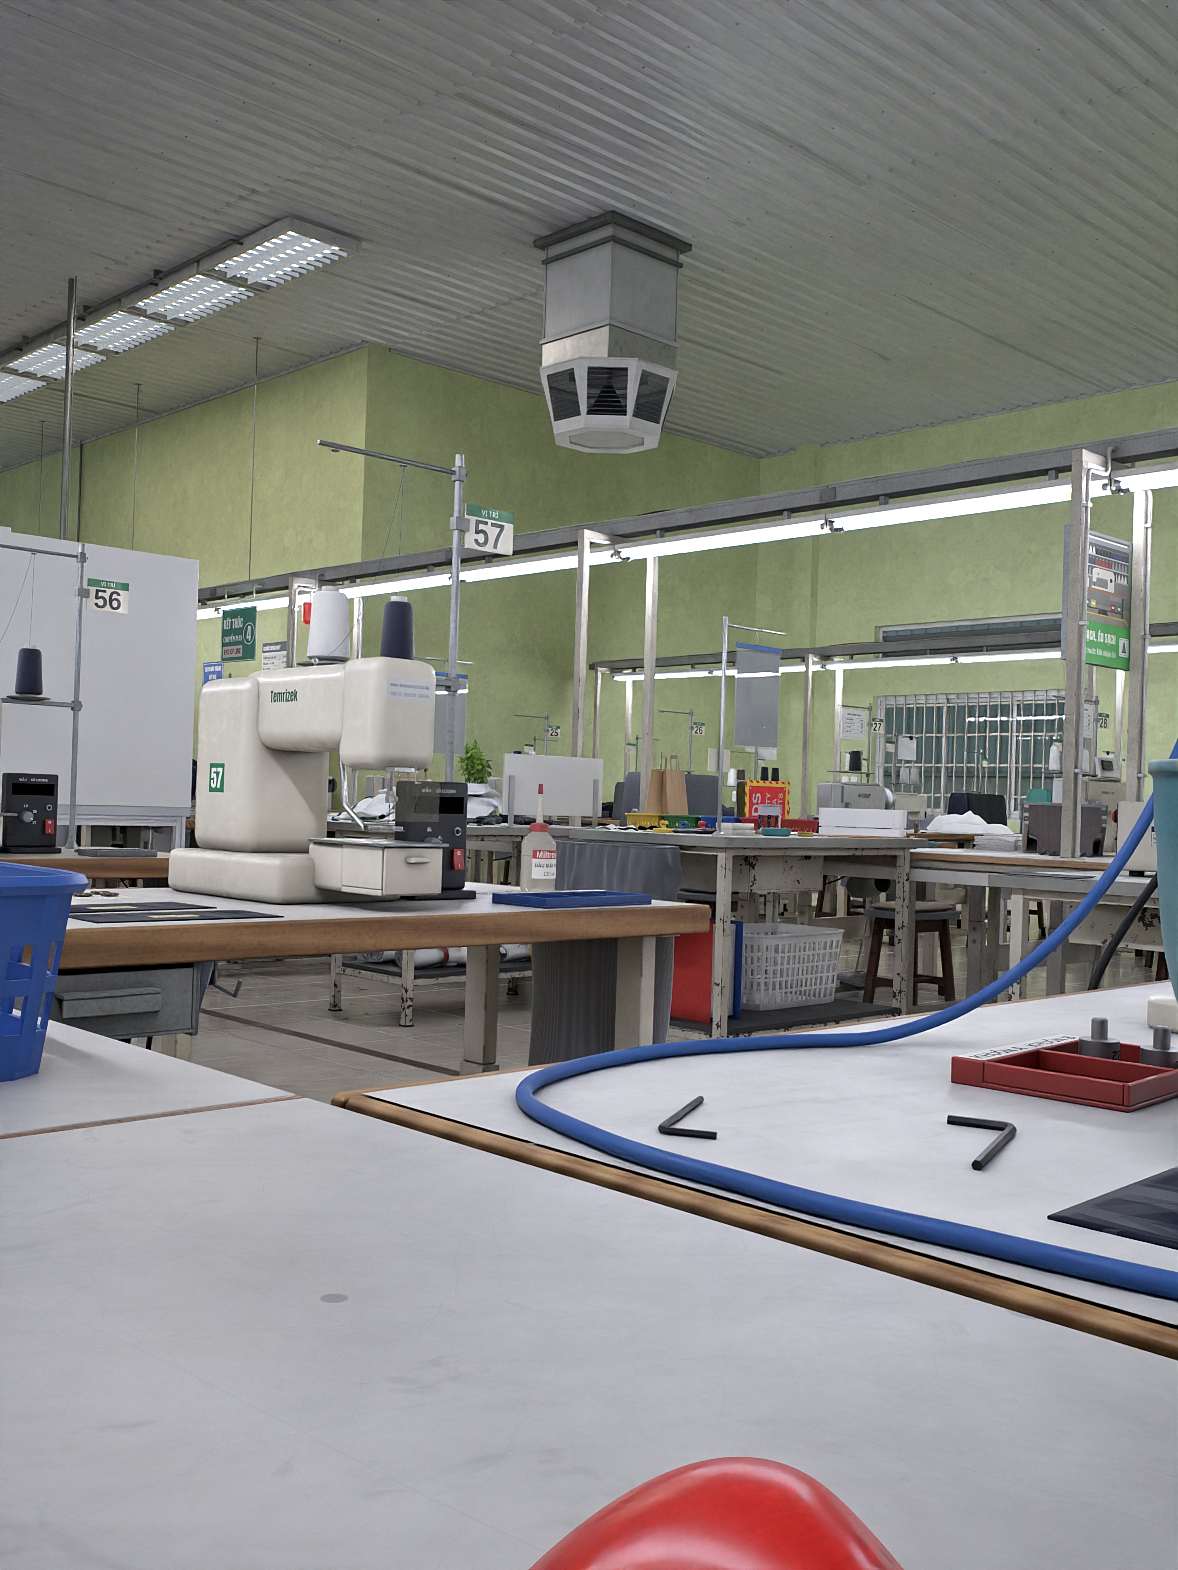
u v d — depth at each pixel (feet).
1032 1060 2.659
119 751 16.721
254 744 6.487
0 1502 0.962
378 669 5.912
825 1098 2.392
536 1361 1.232
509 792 19.660
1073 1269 1.497
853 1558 0.508
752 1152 2.002
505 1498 0.989
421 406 42.981
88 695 16.459
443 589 43.654
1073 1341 1.320
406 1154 1.930
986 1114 2.306
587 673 47.805
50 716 16.166
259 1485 0.997
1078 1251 1.506
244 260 35.246
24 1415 1.095
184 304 38.066
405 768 5.898
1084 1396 1.195
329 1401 1.138
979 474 17.970
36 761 16.067
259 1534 0.931
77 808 16.414
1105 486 16.802
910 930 17.514
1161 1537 0.964
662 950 7.303
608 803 45.374
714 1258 1.528
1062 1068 2.644
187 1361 1.208
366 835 19.398
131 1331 1.271
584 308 32.681
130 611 16.784
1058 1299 1.433
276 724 6.384
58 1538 0.918
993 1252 1.554
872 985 21.658
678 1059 2.714
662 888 14.842
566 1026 7.654
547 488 46.462
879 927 21.660
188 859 6.607
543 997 7.824
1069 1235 1.654
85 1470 1.010
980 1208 1.755
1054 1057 2.655
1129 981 26.513
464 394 44.084
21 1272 1.415
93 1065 2.475
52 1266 1.436
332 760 42.340
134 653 16.826
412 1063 16.115
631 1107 2.273
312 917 5.552
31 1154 1.867
